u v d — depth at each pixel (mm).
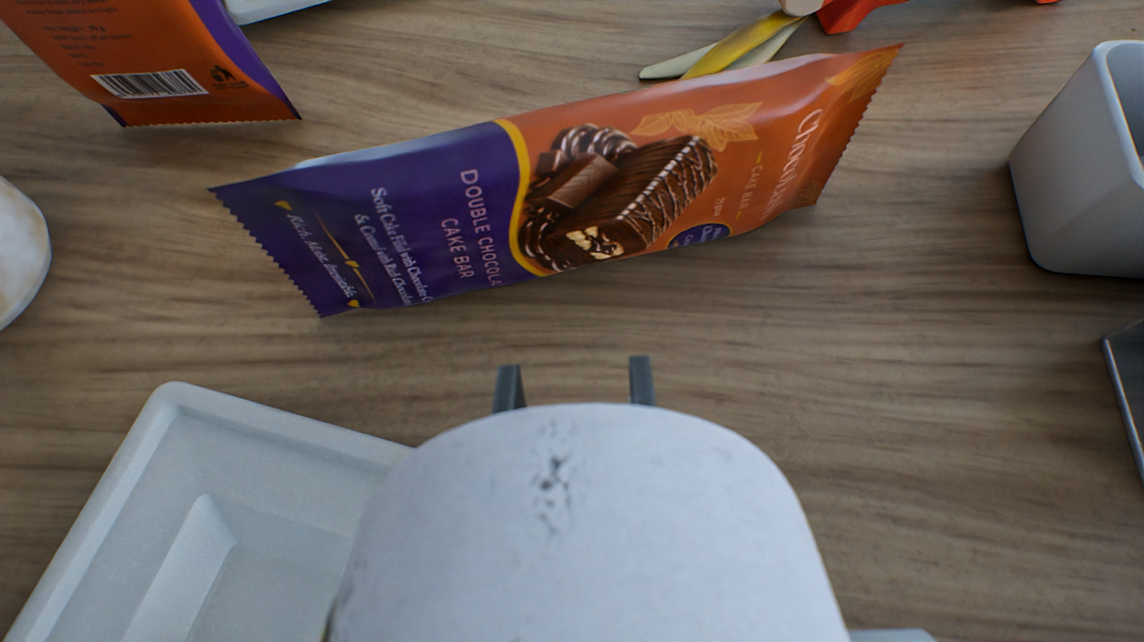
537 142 176
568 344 228
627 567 74
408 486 93
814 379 221
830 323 230
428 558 80
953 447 211
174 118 268
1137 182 189
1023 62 282
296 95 279
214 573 195
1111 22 291
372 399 220
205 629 190
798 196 241
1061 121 223
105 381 224
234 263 244
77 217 253
